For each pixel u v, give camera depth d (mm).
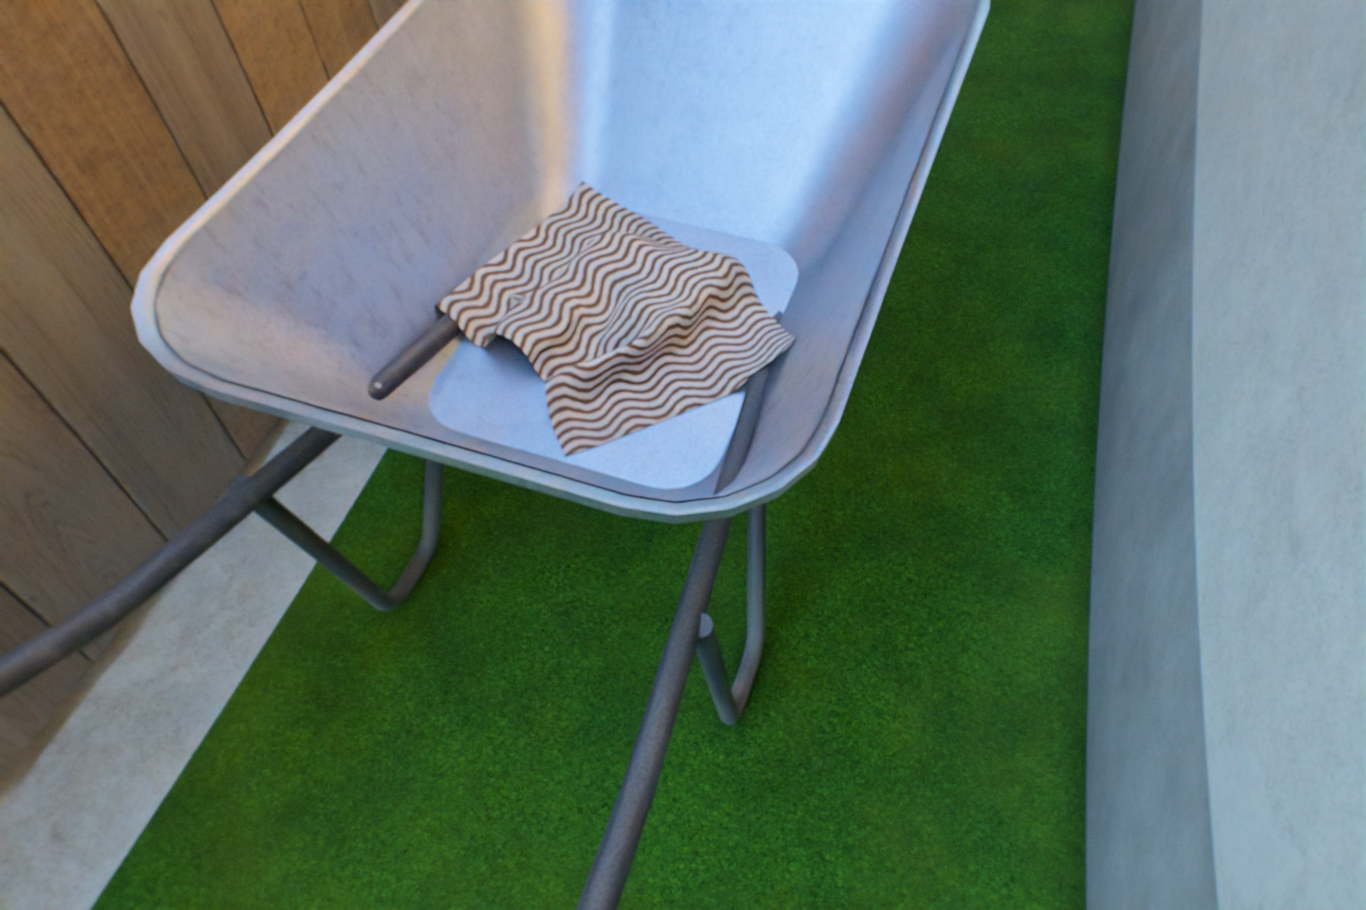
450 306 1158
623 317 1133
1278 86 1073
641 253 1197
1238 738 799
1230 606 862
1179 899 863
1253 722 778
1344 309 780
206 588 1349
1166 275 1318
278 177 988
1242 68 1225
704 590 888
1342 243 814
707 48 1288
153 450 1262
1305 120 968
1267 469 847
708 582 896
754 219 1275
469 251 1201
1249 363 943
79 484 1170
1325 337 799
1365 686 639
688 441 1074
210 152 1252
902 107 1199
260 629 1312
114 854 1157
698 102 1293
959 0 1180
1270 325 916
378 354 1084
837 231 1219
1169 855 899
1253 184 1065
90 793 1197
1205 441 1012
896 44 1226
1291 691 728
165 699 1259
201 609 1331
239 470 1424
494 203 1240
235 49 1266
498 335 1171
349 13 1464
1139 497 1200
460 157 1192
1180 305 1217
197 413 1320
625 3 1309
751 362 1130
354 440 1496
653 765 768
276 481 967
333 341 1034
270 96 1335
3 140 1007
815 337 1002
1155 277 1374
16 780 1209
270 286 978
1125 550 1212
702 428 1085
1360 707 640
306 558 1374
